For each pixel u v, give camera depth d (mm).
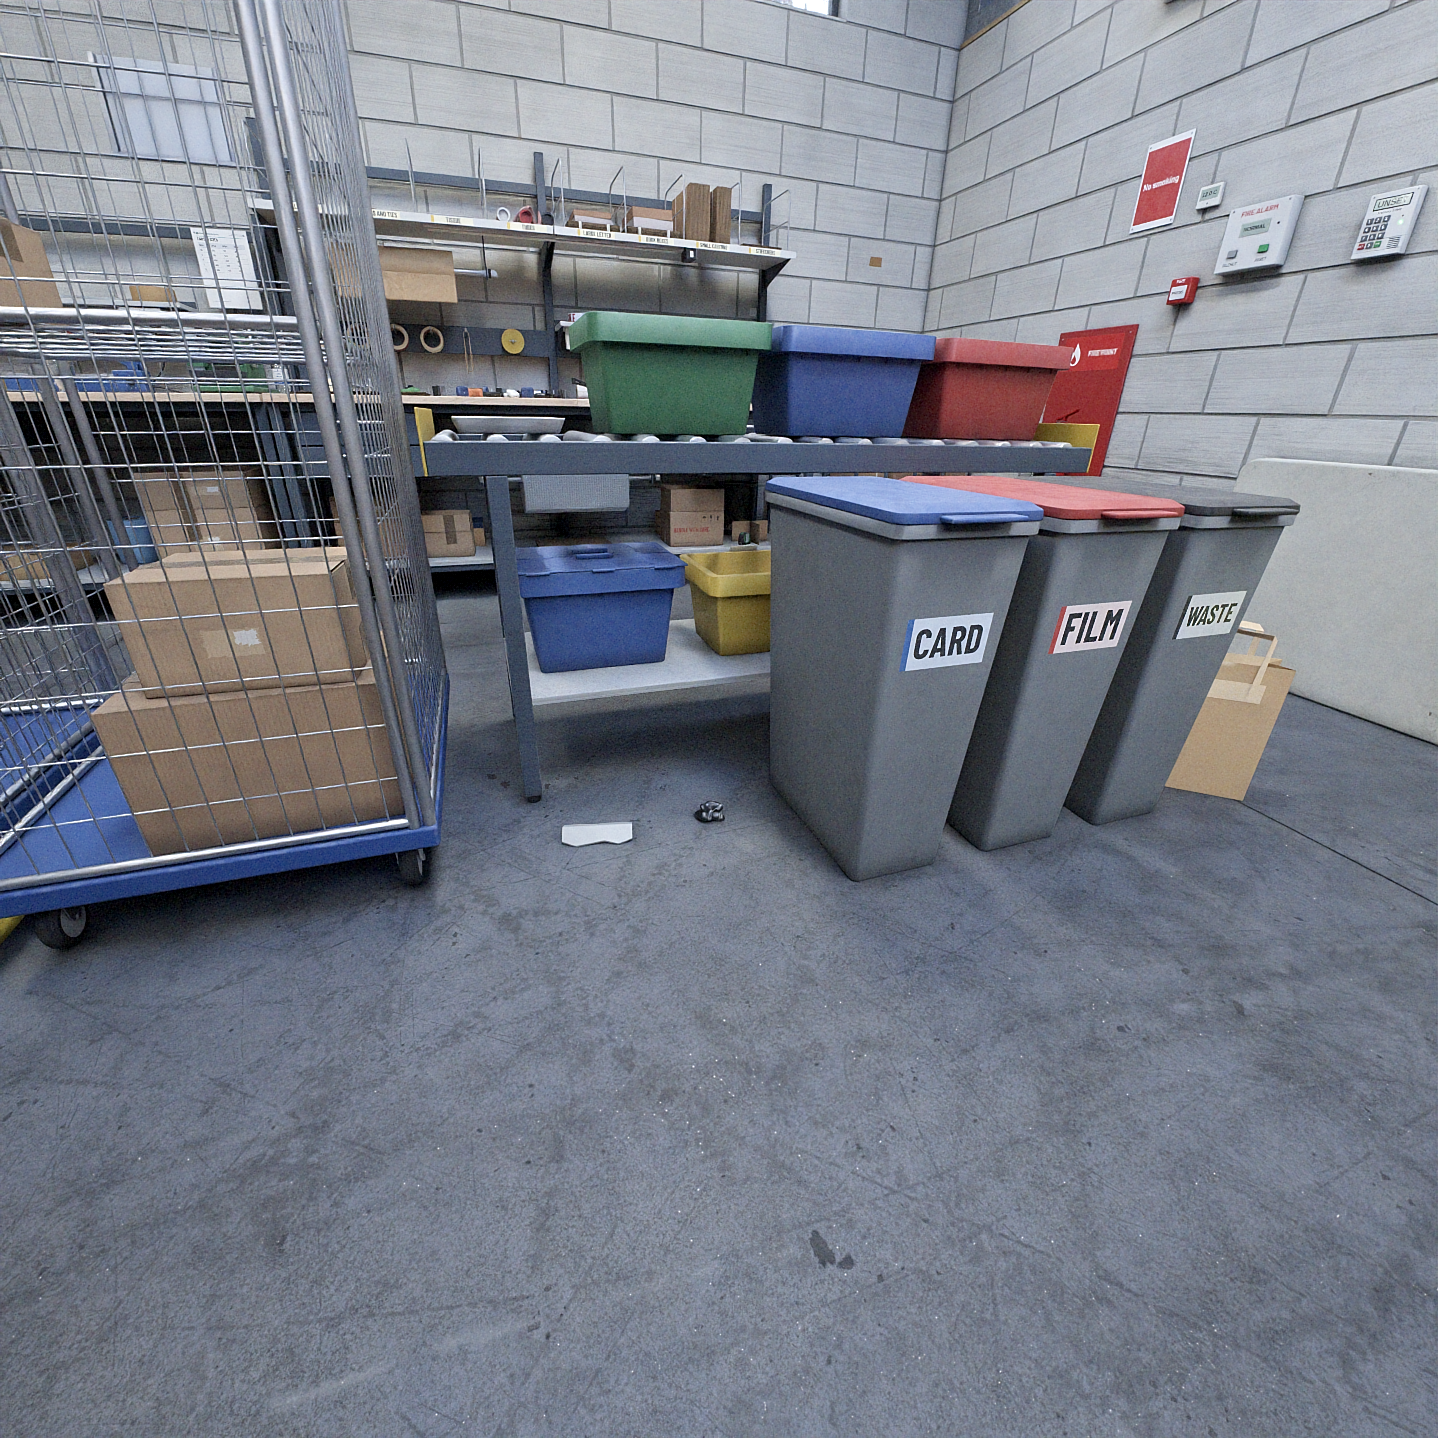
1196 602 1224
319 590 968
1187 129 2380
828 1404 587
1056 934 1150
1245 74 2176
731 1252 698
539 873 1278
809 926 1159
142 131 1190
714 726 1901
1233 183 2265
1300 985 1047
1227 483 2431
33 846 1043
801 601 1278
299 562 1025
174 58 2473
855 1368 611
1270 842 1416
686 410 1379
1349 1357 615
